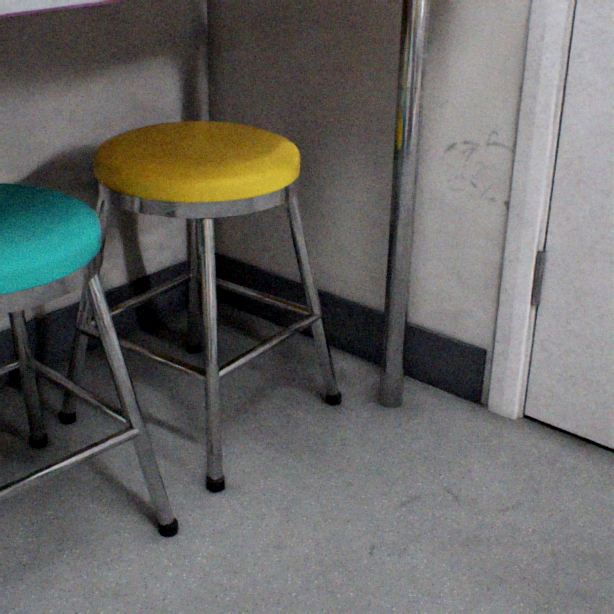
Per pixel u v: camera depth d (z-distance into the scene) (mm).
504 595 1292
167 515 1372
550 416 1647
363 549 1368
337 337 1887
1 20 1544
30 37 1591
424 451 1588
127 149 1454
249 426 1642
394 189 1556
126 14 1721
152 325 1966
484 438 1626
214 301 1423
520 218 1552
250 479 1509
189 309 1811
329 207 1813
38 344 1768
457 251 1663
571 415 1620
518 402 1671
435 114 1610
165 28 1796
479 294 1661
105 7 1684
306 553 1358
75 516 1419
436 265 1700
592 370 1571
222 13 1837
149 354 1502
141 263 1914
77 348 1587
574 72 1442
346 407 1703
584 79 1435
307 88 1762
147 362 1830
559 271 1555
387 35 1623
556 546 1383
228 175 1383
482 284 1651
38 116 1644
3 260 1095
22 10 909
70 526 1399
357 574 1322
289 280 1925
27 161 1652
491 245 1617
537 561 1354
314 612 1256
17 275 1097
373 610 1261
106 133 1761
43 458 1547
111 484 1490
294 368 1822
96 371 1796
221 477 1479
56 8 940
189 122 1594
